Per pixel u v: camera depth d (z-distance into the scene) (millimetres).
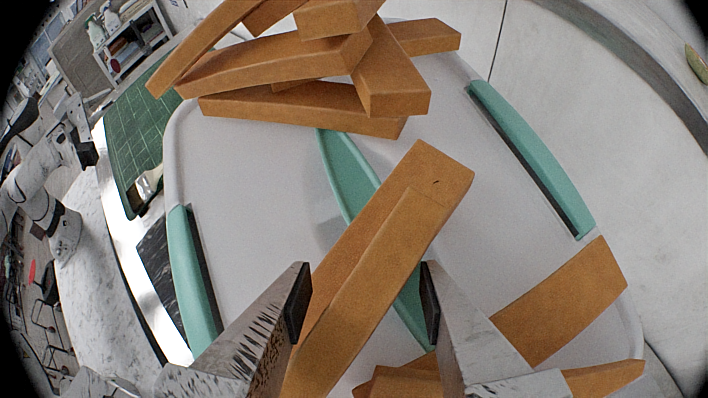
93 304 531
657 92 152
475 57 323
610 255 126
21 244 1703
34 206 404
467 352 66
